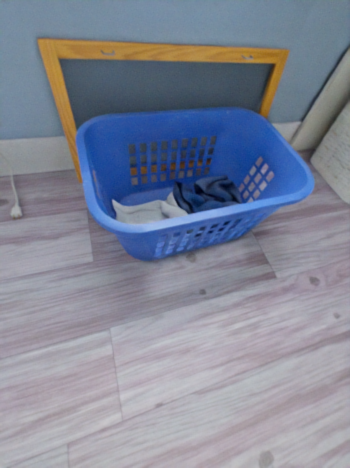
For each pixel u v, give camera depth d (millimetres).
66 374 497
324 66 792
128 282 625
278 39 673
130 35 562
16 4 465
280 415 511
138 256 626
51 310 561
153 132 652
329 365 582
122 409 479
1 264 604
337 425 516
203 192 811
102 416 468
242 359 561
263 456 469
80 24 518
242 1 572
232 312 620
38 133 692
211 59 640
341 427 515
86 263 638
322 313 655
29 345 516
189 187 844
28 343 518
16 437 435
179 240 571
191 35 600
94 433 453
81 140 522
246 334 595
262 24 628
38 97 613
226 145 771
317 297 680
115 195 732
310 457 479
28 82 579
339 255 776
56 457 428
